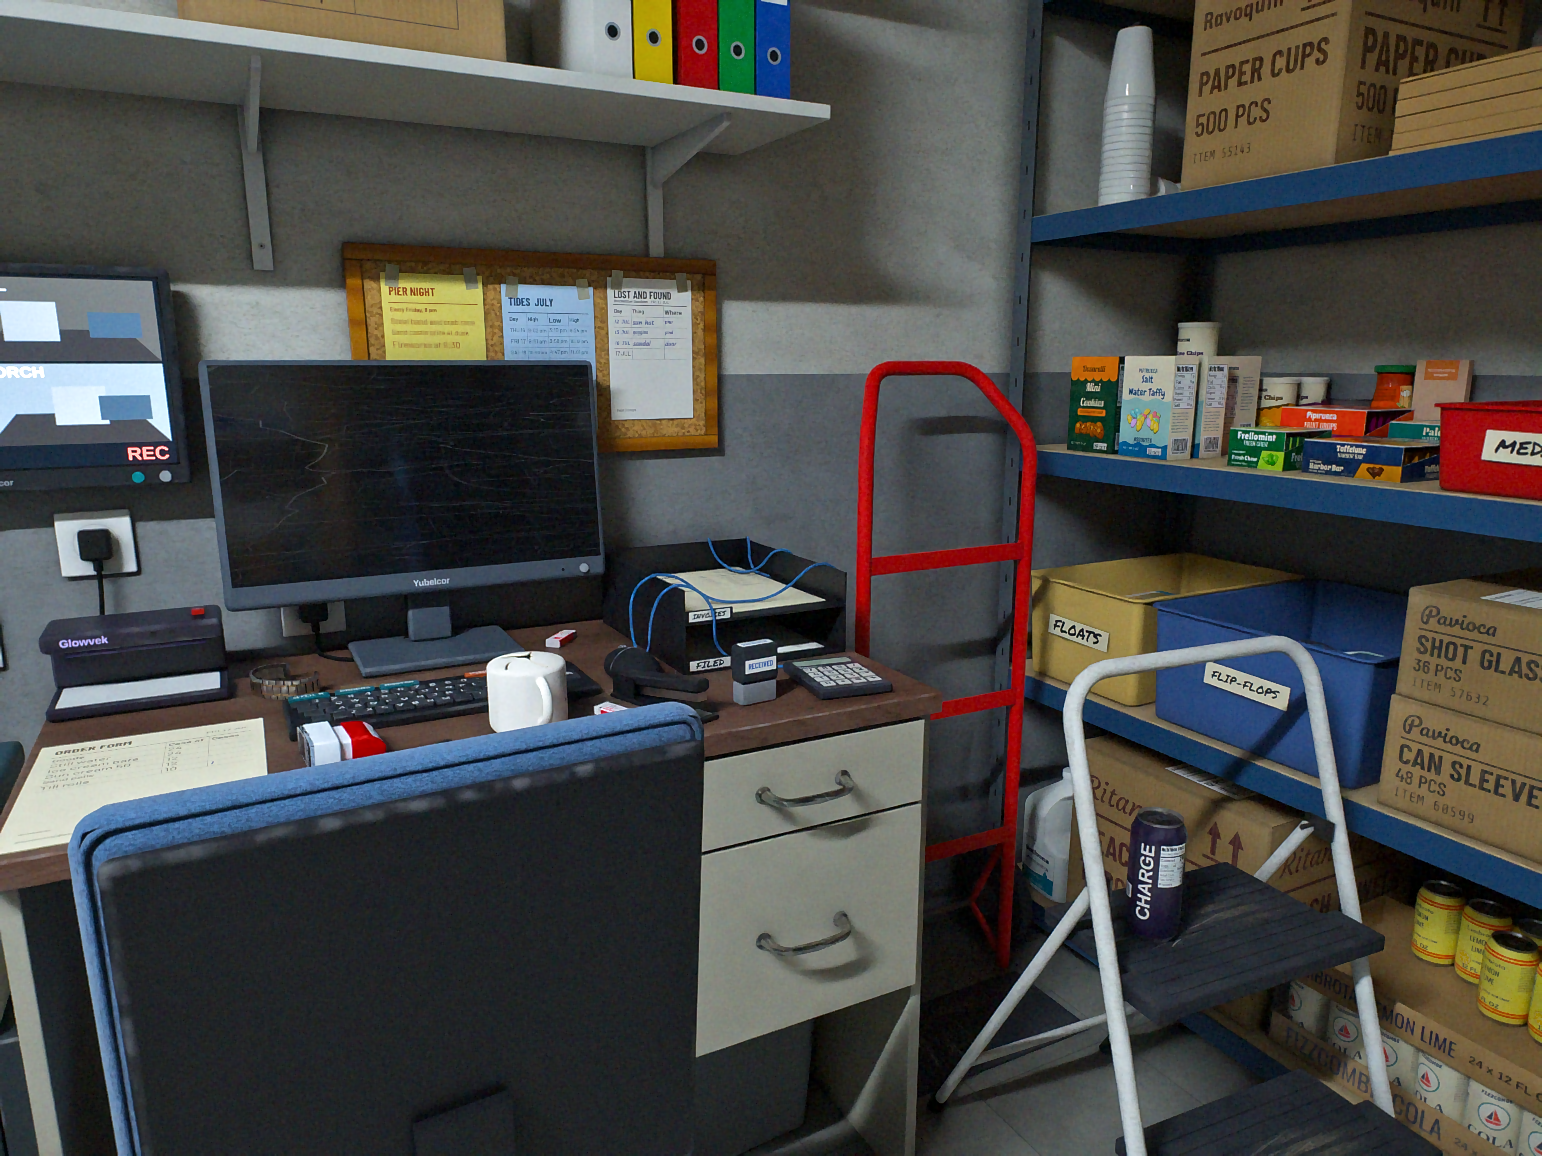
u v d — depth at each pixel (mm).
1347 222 1871
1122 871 1887
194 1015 649
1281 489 1501
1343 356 1915
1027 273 1913
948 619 2052
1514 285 1654
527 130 1470
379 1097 733
